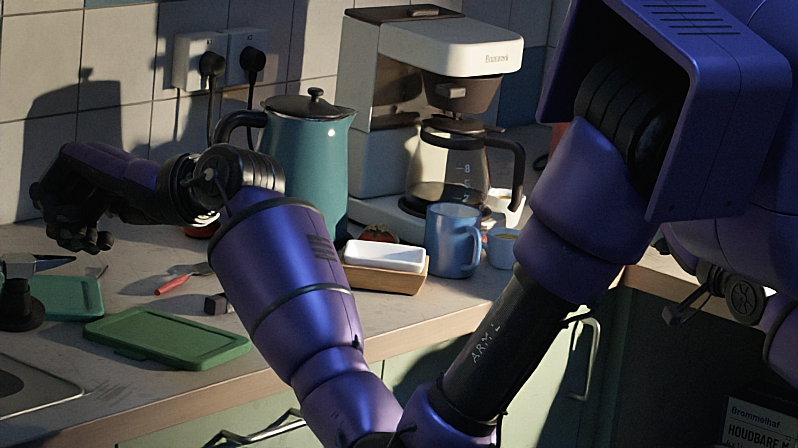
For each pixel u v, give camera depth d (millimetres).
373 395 2428
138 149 3299
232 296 2514
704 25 2171
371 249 3124
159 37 3268
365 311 2982
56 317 2768
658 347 3668
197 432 2683
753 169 2203
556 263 2230
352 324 2490
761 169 2253
